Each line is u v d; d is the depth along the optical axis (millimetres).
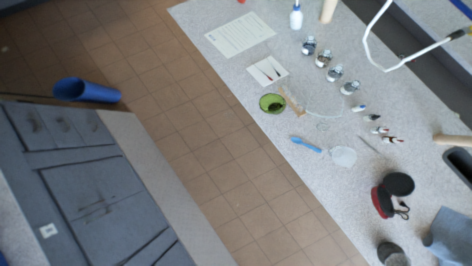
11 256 653
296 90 775
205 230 1386
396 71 794
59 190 832
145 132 1582
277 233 1462
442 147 735
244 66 793
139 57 1731
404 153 729
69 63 1715
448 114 760
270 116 753
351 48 812
